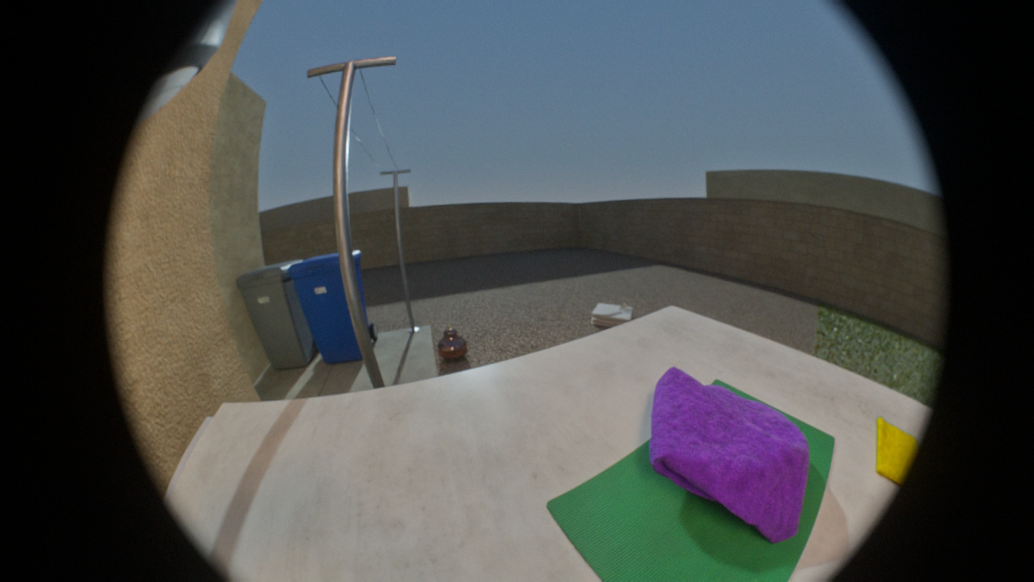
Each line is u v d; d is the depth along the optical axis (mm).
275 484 131
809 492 81
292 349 1496
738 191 5711
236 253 1173
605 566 114
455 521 170
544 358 496
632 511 169
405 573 99
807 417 187
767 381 306
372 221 6518
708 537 109
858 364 795
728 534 101
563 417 330
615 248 7992
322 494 154
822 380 237
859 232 1473
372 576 83
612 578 100
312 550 79
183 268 193
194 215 221
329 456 214
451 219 7574
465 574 112
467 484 219
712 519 127
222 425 157
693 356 445
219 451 110
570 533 156
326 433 251
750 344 443
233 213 1086
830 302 2210
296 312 1556
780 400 250
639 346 515
